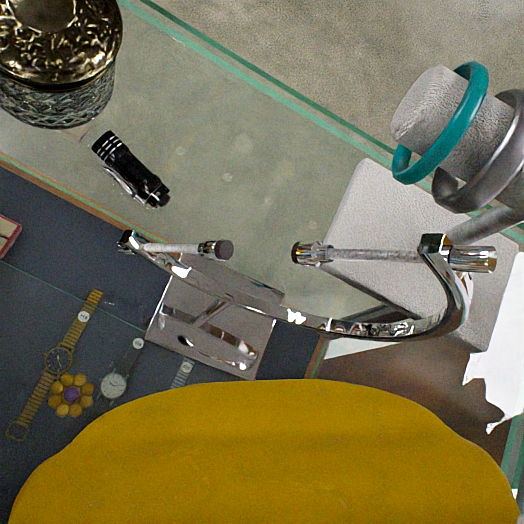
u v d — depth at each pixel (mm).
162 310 387
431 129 300
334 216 451
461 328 445
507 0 1886
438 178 353
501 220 365
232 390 140
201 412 131
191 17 1536
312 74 1605
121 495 107
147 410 133
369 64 1671
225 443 121
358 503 104
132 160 398
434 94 294
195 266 401
